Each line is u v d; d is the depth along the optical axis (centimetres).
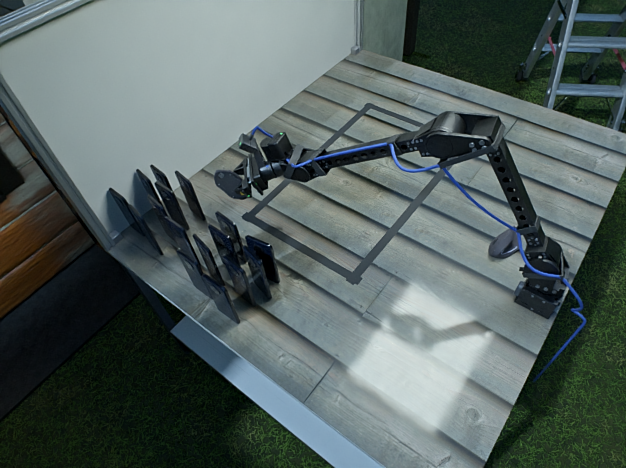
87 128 112.1
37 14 89.4
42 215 202.0
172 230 118.6
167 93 127.2
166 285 122.4
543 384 172.2
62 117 105.6
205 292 117.2
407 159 148.8
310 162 109.9
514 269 118.3
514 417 165.1
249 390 155.2
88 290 216.3
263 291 116.9
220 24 131.2
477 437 92.3
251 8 138.1
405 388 100.0
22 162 184.0
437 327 109.0
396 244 126.2
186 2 118.7
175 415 174.0
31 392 185.5
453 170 144.0
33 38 92.9
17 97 95.5
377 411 97.2
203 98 139.0
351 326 110.8
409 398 98.5
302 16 159.0
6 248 194.0
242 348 108.9
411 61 334.2
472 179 140.8
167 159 138.3
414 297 114.9
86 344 199.4
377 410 97.3
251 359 106.9
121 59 111.2
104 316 206.2
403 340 107.5
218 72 139.1
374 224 131.5
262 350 108.2
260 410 173.2
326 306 114.9
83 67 104.3
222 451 164.4
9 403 181.9
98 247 233.7
